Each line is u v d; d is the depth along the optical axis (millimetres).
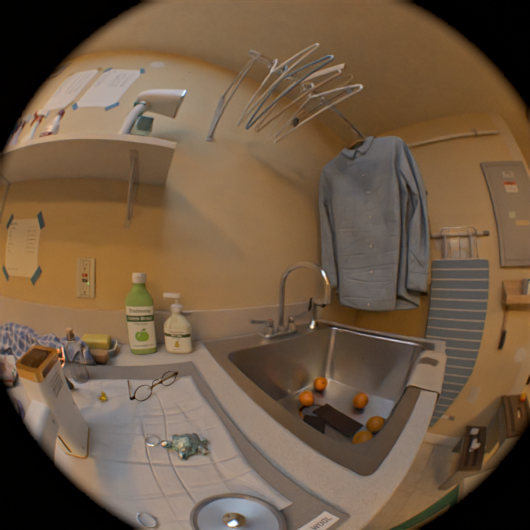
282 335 618
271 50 449
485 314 463
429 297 800
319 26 264
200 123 526
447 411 513
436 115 590
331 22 224
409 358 466
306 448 154
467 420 358
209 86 519
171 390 235
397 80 476
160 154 311
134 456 75
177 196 505
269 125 733
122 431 103
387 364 526
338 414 454
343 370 667
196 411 199
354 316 1174
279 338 604
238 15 198
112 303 378
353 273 679
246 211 666
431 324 717
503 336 352
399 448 115
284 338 605
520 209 270
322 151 990
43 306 197
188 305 531
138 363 307
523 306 271
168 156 326
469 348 504
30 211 150
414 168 459
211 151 567
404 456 97
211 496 58
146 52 252
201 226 561
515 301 298
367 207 664
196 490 64
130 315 344
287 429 191
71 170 226
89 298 329
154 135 425
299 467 121
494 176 386
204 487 71
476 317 506
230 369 367
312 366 679
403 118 764
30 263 168
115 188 372
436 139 652
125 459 63
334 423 411
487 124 293
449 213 699
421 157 793
